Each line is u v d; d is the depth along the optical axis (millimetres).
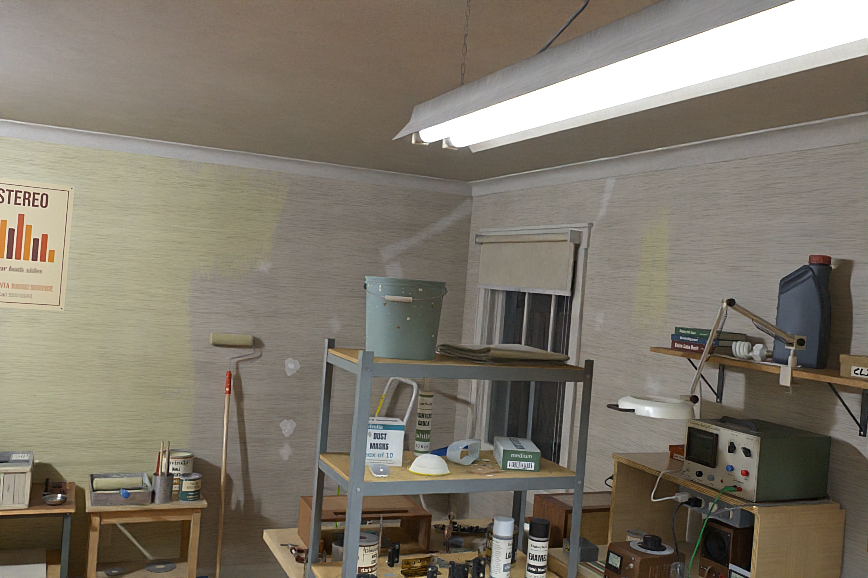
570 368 2587
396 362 2351
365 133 3573
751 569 2397
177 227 4396
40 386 4160
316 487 2615
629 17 1079
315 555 2656
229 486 4564
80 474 4253
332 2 1874
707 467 2580
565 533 3143
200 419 4486
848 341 2579
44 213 4133
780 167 2877
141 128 3926
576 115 1350
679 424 3257
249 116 3386
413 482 2379
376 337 2463
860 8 776
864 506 2489
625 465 3022
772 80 2231
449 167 4429
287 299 4652
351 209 4782
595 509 3197
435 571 2488
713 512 2464
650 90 1156
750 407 2928
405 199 4915
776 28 858
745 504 2392
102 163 4233
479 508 4739
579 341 3917
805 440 2490
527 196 4479
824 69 2092
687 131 2993
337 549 2803
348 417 4828
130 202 4296
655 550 2554
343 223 4766
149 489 4097
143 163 4313
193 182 4419
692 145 3204
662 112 2719
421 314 2446
